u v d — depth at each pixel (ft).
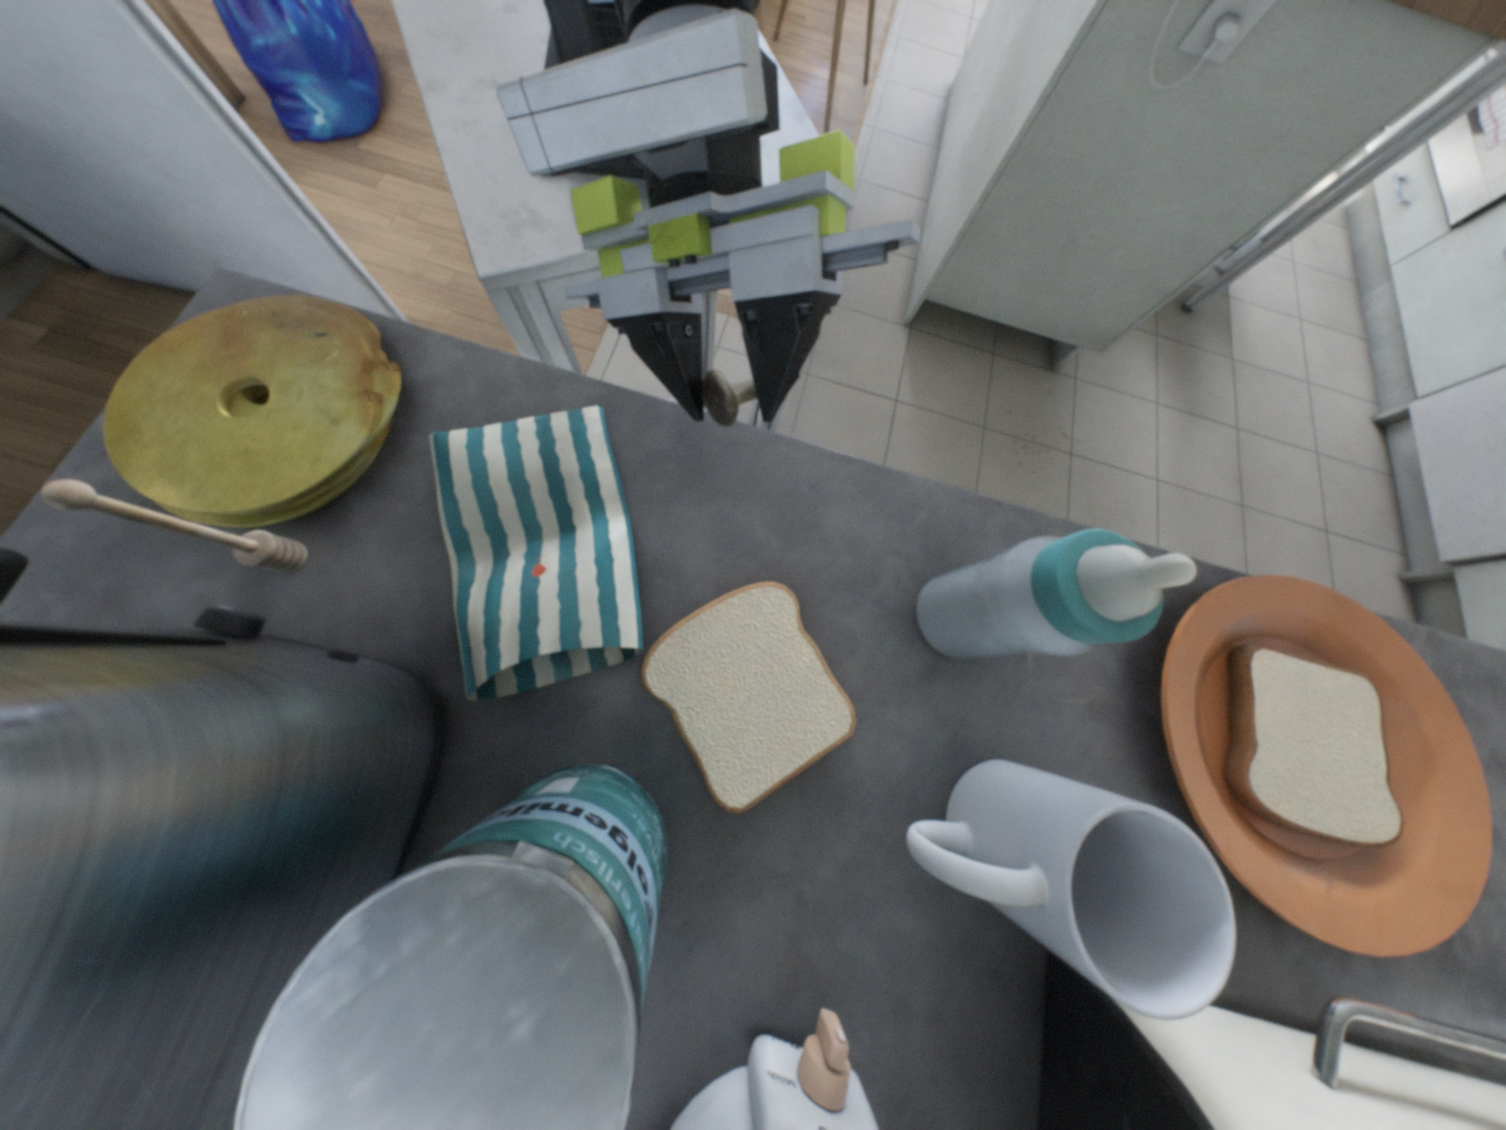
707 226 0.675
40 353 3.947
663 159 0.616
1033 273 4.122
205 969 0.466
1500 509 4.216
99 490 0.922
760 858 0.868
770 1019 0.802
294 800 0.542
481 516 0.951
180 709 0.454
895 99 6.055
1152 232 3.578
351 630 0.901
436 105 1.274
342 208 4.676
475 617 0.856
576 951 0.429
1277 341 5.577
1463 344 4.775
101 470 0.933
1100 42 2.733
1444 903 0.915
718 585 1.003
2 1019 0.327
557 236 1.196
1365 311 5.861
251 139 2.815
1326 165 2.968
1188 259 3.687
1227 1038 0.764
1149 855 0.745
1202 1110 0.614
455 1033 0.403
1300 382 5.430
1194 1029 0.763
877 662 0.994
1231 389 5.285
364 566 0.936
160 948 0.420
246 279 1.084
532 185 1.233
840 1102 0.671
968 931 0.871
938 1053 0.814
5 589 0.418
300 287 3.929
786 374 0.766
